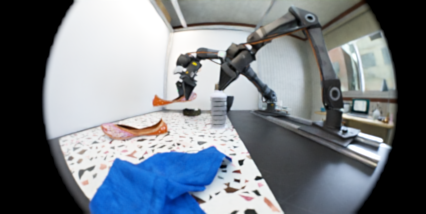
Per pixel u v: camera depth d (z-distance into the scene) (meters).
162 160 0.121
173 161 0.126
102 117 0.250
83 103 0.139
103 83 0.255
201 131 0.350
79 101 0.117
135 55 0.471
